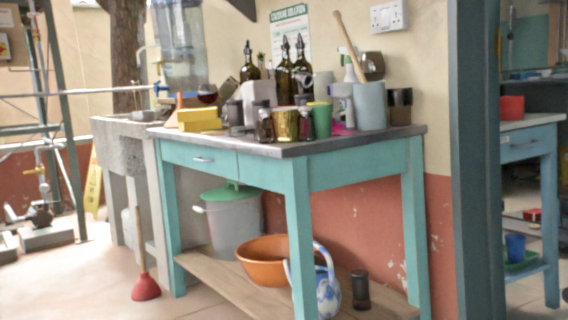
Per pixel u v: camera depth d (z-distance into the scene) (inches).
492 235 64.54
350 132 61.62
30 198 166.09
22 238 130.44
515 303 83.88
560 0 156.92
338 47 71.57
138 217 94.79
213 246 96.79
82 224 135.18
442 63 61.14
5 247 132.38
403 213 65.98
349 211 80.29
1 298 103.78
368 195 75.85
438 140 63.27
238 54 103.57
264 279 75.41
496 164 64.55
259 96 66.36
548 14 164.12
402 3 63.64
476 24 60.31
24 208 165.52
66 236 134.25
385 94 62.99
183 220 98.21
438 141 63.29
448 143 62.07
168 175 91.62
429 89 63.29
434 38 61.62
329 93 66.69
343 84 66.56
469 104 61.03
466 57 60.00
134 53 214.97
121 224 128.87
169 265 95.18
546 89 80.97
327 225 85.94
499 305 66.26
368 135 59.19
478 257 64.25
